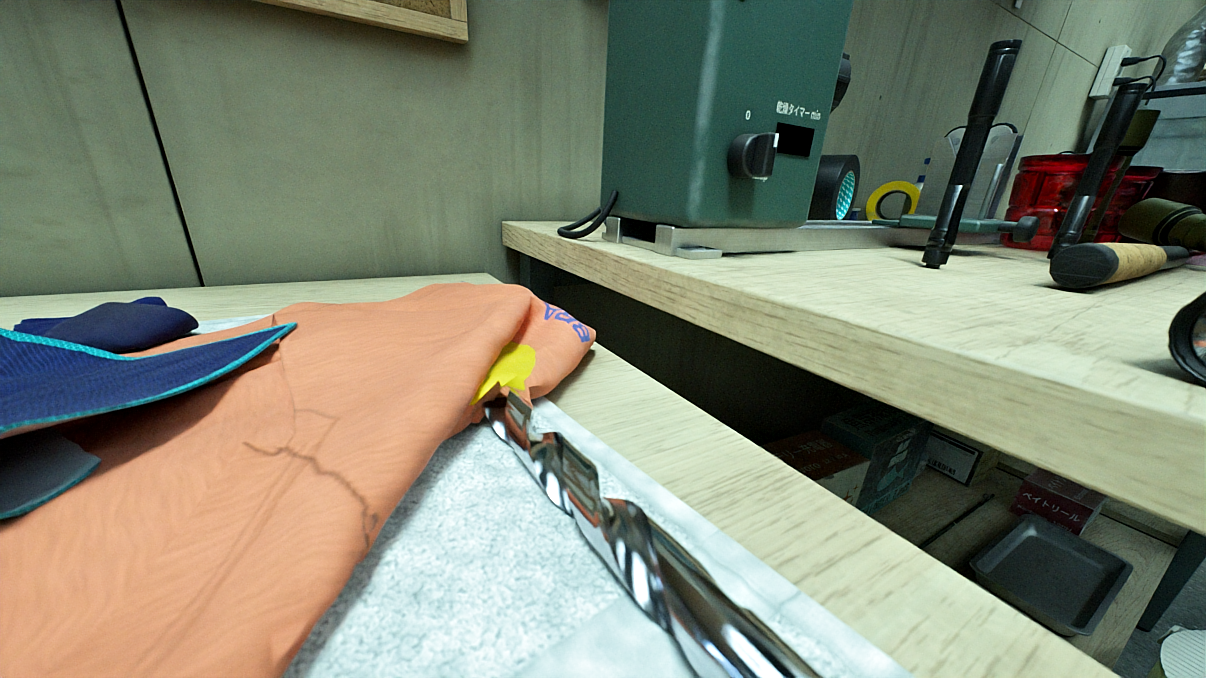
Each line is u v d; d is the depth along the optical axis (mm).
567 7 470
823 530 142
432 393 154
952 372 140
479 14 432
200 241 383
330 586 95
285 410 165
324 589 94
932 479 1076
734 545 129
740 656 82
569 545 125
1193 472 101
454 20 408
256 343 203
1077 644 684
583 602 108
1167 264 327
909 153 890
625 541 114
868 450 833
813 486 164
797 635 103
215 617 87
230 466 126
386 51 404
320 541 100
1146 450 107
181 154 359
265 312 329
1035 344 146
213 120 362
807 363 185
